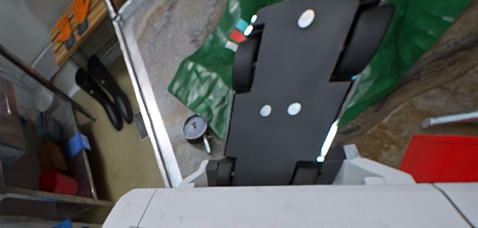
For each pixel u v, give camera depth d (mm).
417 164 237
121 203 124
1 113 828
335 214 63
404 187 61
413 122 240
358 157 86
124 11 442
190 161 379
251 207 79
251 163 106
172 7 397
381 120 253
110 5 427
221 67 322
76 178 1340
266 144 98
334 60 72
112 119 1449
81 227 1257
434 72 232
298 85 81
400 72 238
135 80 421
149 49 424
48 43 1362
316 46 73
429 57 234
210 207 89
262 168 104
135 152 1453
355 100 258
